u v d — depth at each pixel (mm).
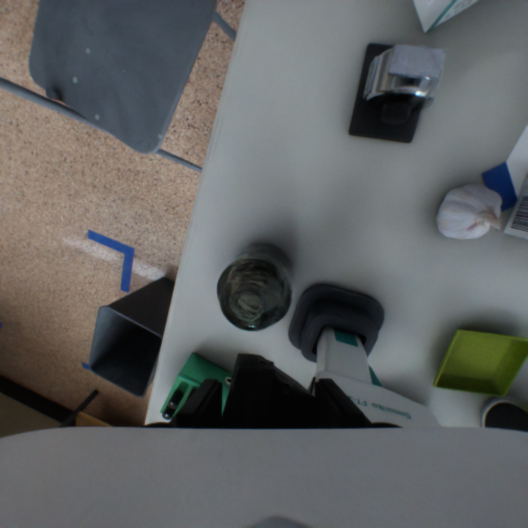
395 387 320
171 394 332
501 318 263
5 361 1719
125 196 1087
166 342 364
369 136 223
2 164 1144
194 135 945
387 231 254
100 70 506
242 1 768
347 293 277
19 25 908
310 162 245
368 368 212
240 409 81
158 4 446
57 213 1184
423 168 228
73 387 1664
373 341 252
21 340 1593
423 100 173
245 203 271
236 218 278
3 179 1173
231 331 334
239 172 260
